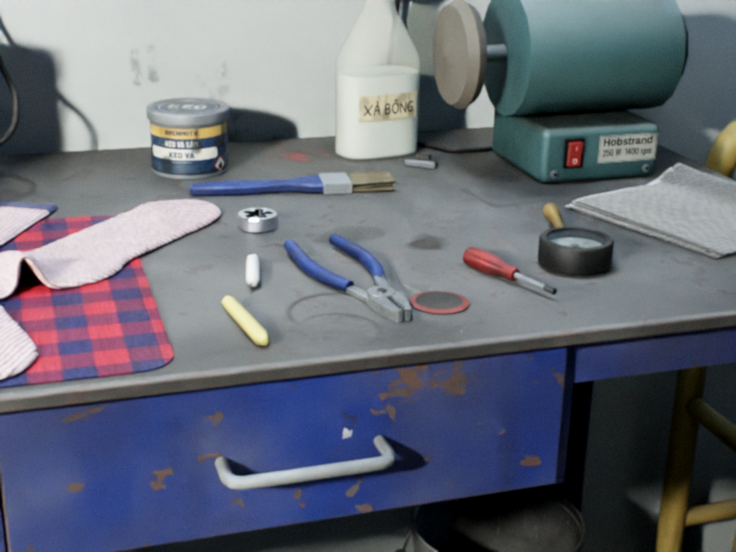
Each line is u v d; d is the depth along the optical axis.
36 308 0.891
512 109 1.235
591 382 1.590
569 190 1.219
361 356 0.827
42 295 0.916
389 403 0.860
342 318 0.889
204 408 0.816
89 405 0.788
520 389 0.892
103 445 0.802
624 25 1.209
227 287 0.944
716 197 1.184
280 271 0.980
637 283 0.970
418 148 1.368
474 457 0.902
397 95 1.299
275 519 0.866
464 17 1.181
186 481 0.832
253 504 0.856
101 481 0.812
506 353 0.876
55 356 0.812
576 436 1.649
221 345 0.838
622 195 1.186
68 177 1.228
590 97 1.231
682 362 0.946
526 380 0.890
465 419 0.886
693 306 0.925
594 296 0.941
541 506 1.548
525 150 1.261
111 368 0.796
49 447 0.791
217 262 0.998
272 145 1.367
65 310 0.889
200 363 0.810
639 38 1.212
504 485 0.920
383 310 0.889
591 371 0.921
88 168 1.261
